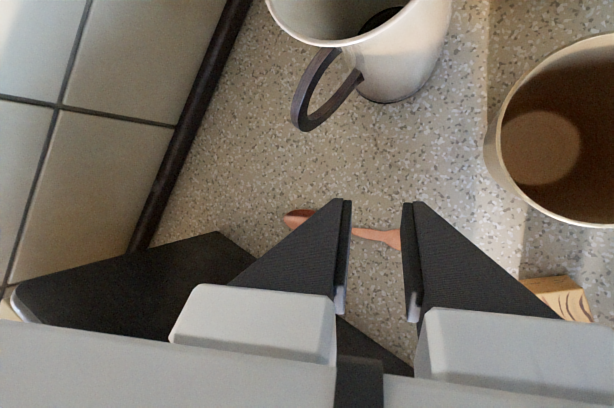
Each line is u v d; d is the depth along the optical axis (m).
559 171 0.229
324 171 0.296
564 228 0.232
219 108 0.333
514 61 0.237
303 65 0.296
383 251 0.281
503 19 0.237
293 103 0.182
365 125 0.279
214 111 0.335
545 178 0.232
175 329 0.051
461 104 0.251
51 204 0.260
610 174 0.188
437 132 0.259
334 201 0.078
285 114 0.306
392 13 0.256
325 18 0.197
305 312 0.051
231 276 0.277
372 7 0.251
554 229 0.235
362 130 0.281
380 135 0.275
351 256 0.292
